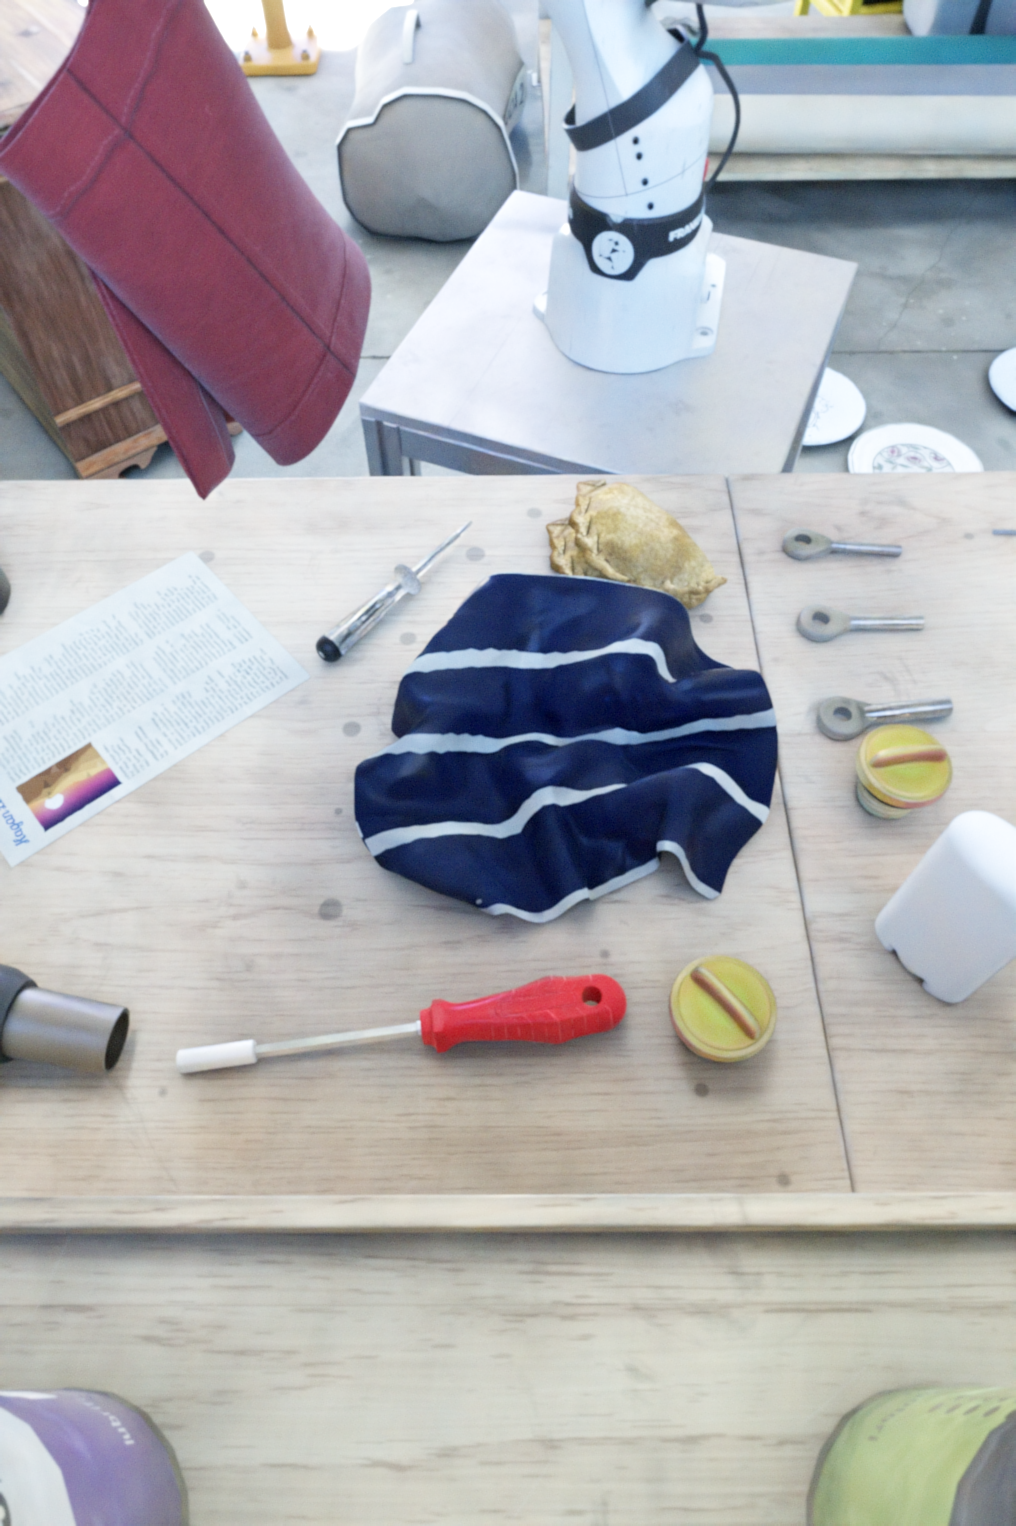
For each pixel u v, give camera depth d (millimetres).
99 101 343
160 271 377
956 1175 479
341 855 574
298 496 729
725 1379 251
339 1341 256
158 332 396
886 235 2472
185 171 366
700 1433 245
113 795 596
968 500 720
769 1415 247
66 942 547
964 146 2318
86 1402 228
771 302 1002
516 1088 503
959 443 2036
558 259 924
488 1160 485
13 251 1615
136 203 362
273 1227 260
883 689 632
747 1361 253
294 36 3009
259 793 596
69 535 711
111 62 341
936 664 642
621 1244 267
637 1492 239
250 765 607
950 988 510
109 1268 266
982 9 2467
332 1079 506
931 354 2223
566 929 548
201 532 711
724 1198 262
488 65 2403
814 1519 231
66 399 1845
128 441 1979
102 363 1840
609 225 842
